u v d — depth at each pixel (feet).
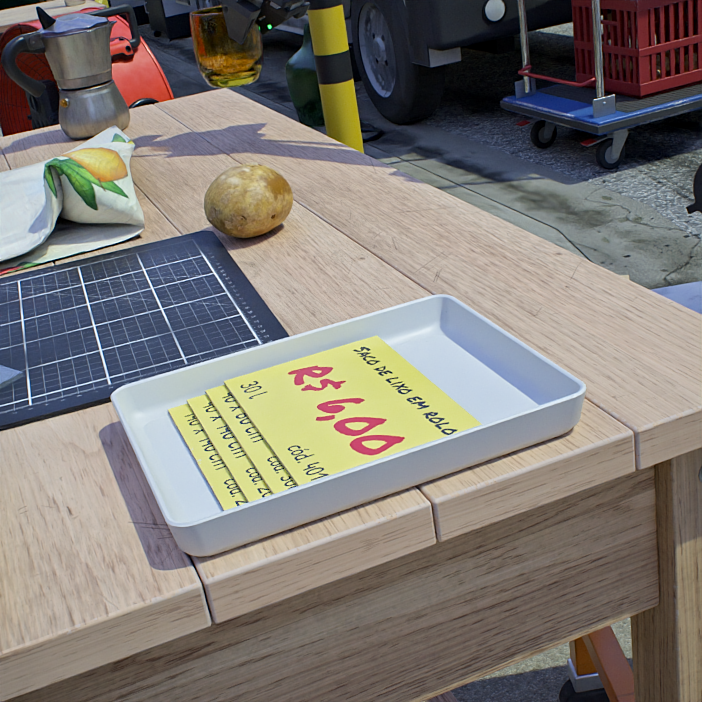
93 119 4.573
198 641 1.761
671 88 11.509
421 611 1.915
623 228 9.660
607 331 2.139
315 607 1.825
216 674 1.797
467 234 2.790
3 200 3.776
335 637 1.863
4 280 2.975
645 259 8.913
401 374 1.999
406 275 2.595
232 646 1.790
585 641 3.991
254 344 2.310
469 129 13.810
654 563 2.091
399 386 1.956
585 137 12.627
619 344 2.078
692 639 2.134
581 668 4.244
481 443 1.718
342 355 2.115
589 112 11.183
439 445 1.684
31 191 3.819
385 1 13.558
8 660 1.496
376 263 2.693
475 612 1.963
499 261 2.579
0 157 4.566
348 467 1.721
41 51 4.474
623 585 2.080
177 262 2.894
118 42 9.409
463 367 2.058
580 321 2.201
